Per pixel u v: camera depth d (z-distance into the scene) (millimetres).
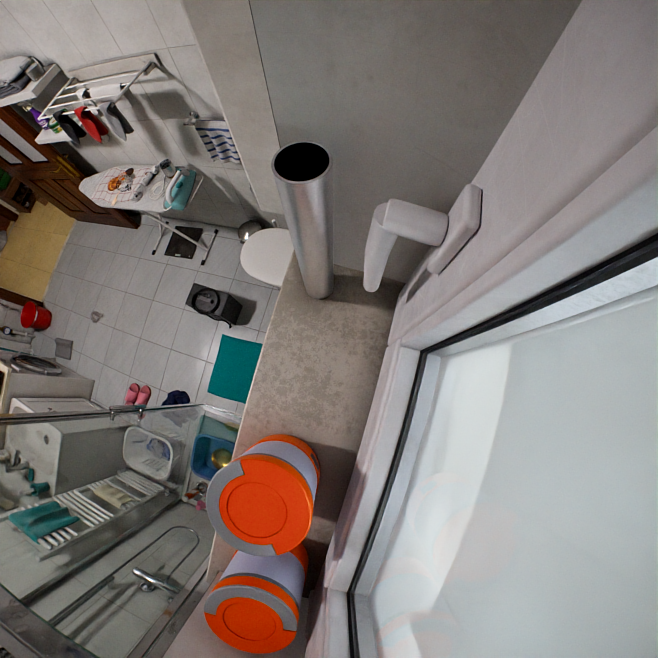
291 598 230
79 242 2333
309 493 246
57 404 1553
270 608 211
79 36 605
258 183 745
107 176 1465
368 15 92
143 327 2159
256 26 106
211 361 2106
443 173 192
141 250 2287
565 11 60
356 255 377
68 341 2103
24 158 1240
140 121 1137
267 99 448
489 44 89
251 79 403
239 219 2126
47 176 1481
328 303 413
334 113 164
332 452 377
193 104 1020
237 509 233
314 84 143
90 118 773
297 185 170
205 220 2260
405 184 219
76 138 863
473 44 92
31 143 1080
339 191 253
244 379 2072
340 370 396
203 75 854
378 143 183
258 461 240
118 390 2066
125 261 2272
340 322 408
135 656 179
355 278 419
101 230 2347
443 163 182
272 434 382
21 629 137
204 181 1674
